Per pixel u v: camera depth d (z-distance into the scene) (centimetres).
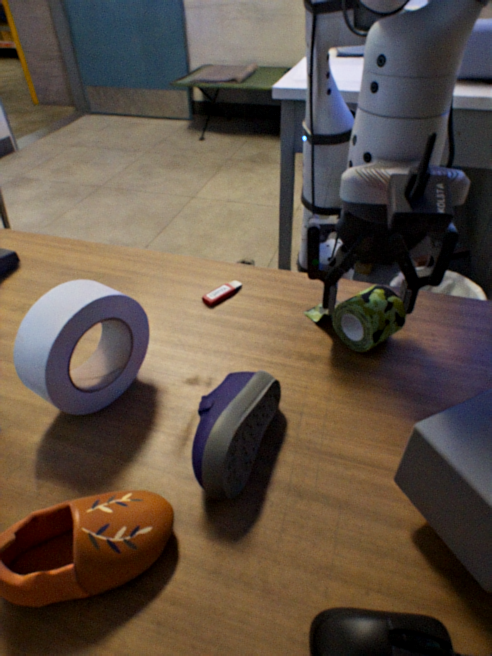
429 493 29.0
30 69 395.9
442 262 42.3
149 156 304.1
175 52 333.5
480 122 113.4
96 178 277.1
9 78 505.6
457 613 28.7
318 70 58.6
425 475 28.8
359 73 129.0
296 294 55.3
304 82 122.7
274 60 333.3
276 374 45.1
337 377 44.6
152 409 42.1
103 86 368.0
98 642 28.0
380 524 33.2
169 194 256.3
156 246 212.0
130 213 239.2
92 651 27.7
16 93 450.6
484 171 180.8
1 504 35.2
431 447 27.5
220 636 28.1
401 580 30.3
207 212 237.7
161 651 27.6
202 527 33.4
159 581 30.6
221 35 333.4
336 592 29.8
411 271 42.7
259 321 51.5
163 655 27.4
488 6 128.3
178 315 52.8
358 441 38.8
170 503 34.9
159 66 343.6
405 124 33.1
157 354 47.8
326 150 66.2
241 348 48.2
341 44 57.1
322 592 29.9
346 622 26.7
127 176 278.3
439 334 49.1
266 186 261.3
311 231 41.8
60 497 35.6
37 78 399.3
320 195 72.1
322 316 49.8
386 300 45.2
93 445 39.2
